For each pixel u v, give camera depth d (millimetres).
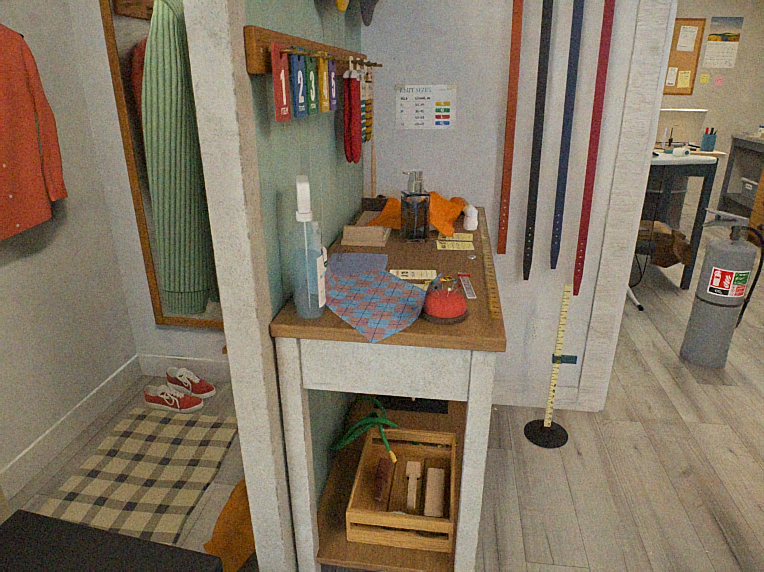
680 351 2553
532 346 2064
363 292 1100
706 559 1445
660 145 3332
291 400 1035
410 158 1851
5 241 1614
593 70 1658
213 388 2222
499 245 1875
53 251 1822
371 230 1389
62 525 1142
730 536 1518
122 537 1115
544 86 1656
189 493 1689
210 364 2308
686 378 2351
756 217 4227
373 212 1708
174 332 2287
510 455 1876
